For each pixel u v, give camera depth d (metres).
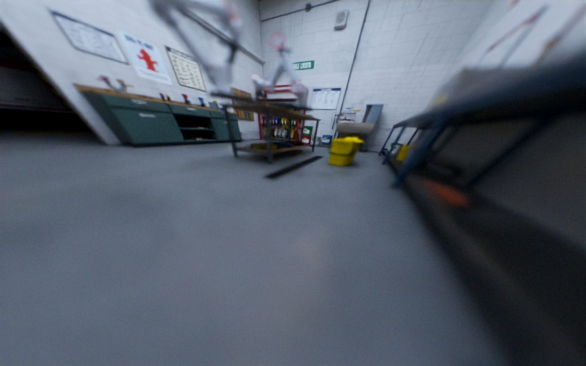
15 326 0.274
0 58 2.415
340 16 2.563
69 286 0.343
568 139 0.604
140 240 0.486
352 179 1.307
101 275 0.371
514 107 0.689
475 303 0.374
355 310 0.339
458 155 1.247
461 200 0.653
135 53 1.890
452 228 0.461
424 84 2.646
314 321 0.314
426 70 2.539
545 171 0.632
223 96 1.084
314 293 0.368
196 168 1.277
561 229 0.519
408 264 0.474
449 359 0.274
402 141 3.304
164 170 1.165
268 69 3.692
